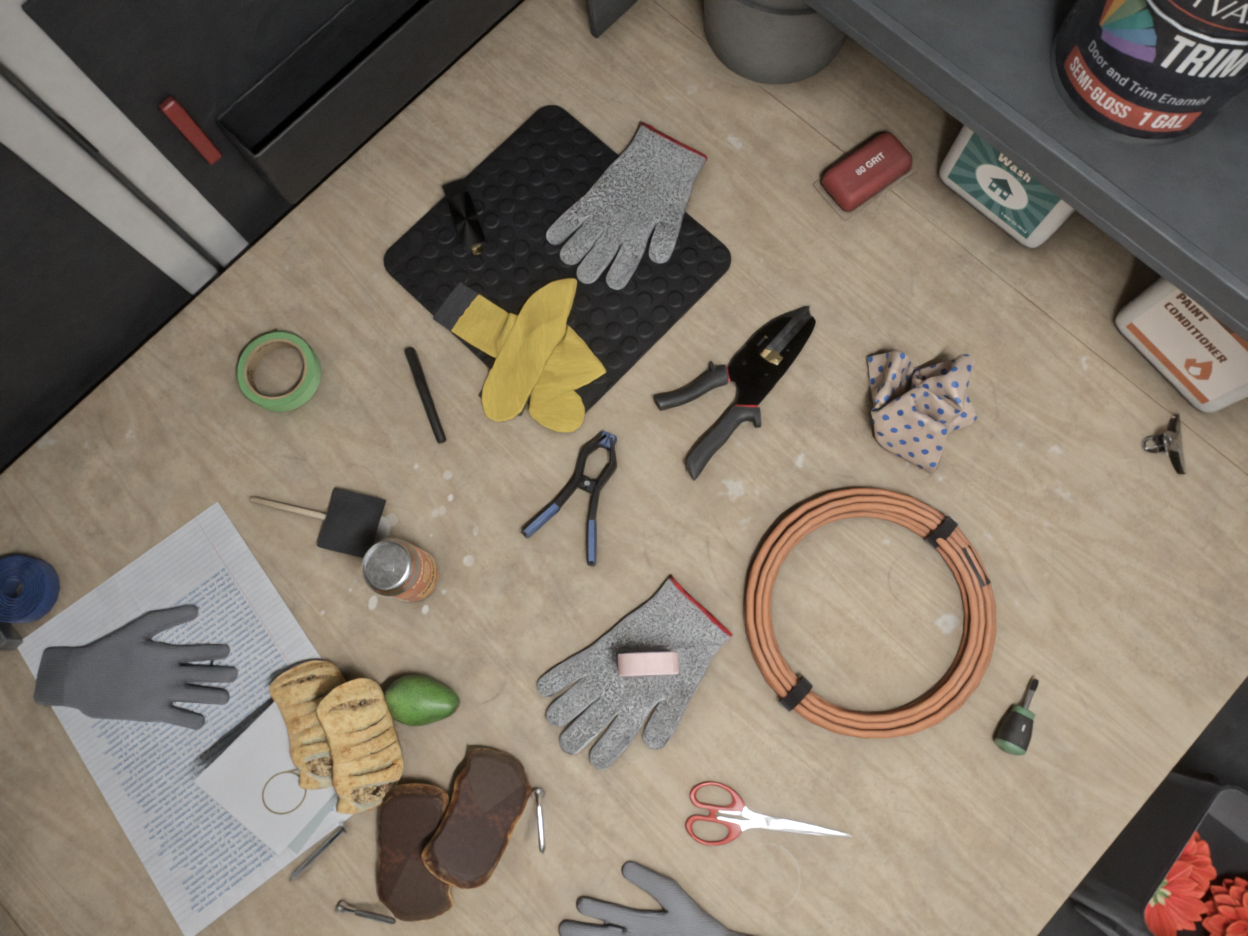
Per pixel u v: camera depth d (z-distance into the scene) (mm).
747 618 1044
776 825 1012
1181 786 1152
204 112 1024
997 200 1113
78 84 892
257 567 1101
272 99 1082
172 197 1085
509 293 1164
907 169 1168
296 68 1076
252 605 1091
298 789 991
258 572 1100
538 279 1167
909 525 1072
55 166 937
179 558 1107
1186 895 1186
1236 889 1205
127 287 1124
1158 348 1075
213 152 1057
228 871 1026
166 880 1026
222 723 1062
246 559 1104
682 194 1171
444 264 1176
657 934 984
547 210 1188
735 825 1013
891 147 1159
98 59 883
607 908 994
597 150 1204
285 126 1129
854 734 1011
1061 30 827
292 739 998
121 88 924
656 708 1039
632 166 1181
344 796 972
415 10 1158
